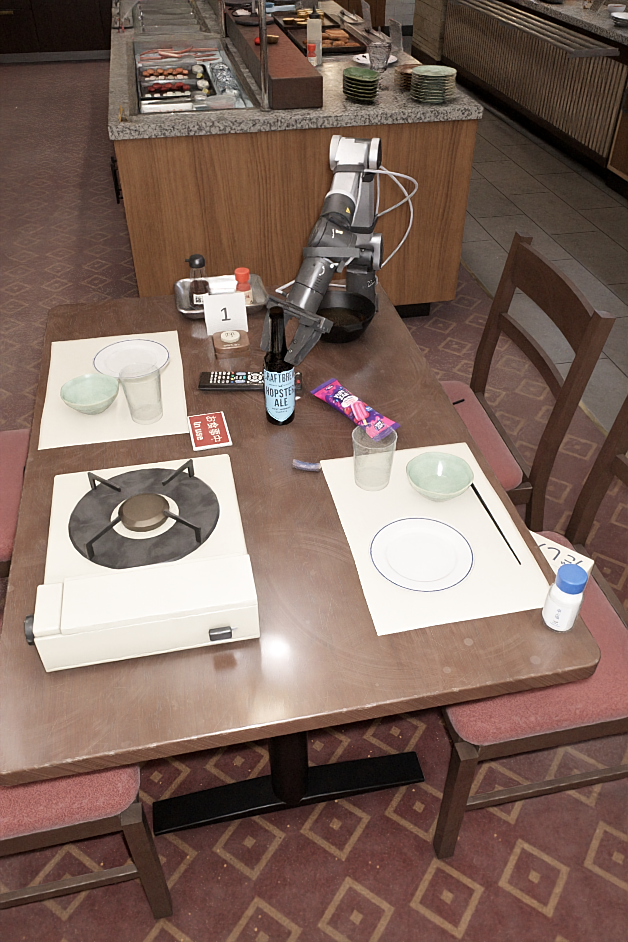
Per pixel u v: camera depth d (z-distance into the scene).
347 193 1.318
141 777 1.624
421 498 1.242
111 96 2.746
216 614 0.964
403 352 1.603
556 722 1.246
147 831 1.217
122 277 3.521
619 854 1.501
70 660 0.963
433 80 2.638
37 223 4.027
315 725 0.943
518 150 5.020
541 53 4.981
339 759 1.657
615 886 1.455
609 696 1.271
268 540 1.166
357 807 1.574
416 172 2.756
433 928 1.398
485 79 5.869
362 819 1.555
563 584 0.977
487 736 1.227
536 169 4.722
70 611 0.944
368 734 1.704
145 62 3.316
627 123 4.193
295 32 3.606
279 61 2.744
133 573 0.994
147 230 2.689
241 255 2.820
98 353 1.569
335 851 1.505
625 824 1.548
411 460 1.251
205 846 1.512
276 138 2.580
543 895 1.442
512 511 1.218
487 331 1.944
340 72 3.048
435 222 2.896
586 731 1.285
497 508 1.223
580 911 1.421
